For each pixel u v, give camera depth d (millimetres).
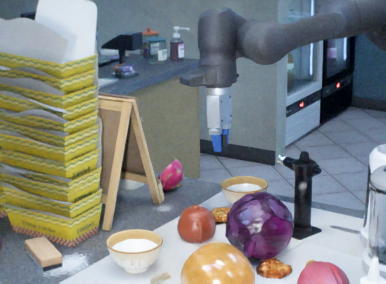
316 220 1847
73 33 1668
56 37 1483
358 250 1684
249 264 1410
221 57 1694
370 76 6250
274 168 4895
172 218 1877
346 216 1870
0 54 1628
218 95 1723
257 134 4941
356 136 5582
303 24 1660
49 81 1580
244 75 4841
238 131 5004
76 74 1610
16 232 1791
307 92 5366
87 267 1602
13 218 1775
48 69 1574
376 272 1192
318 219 1853
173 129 3761
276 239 1575
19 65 1613
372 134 5636
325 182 4645
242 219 1575
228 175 4764
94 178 1728
